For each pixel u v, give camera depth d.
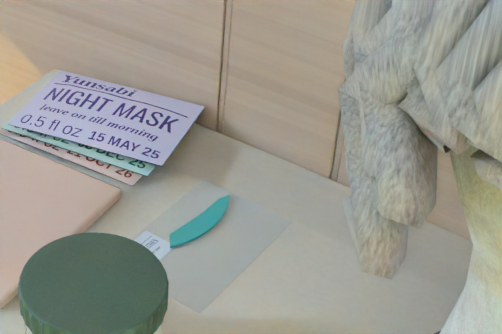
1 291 0.473
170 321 0.471
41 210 0.520
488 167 0.240
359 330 0.467
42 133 0.563
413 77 0.249
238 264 0.502
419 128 0.265
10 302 0.479
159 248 0.509
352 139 0.292
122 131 0.559
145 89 0.612
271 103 0.558
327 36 0.509
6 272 0.483
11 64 0.675
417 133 0.264
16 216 0.516
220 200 0.538
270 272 0.498
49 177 0.542
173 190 0.548
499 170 0.235
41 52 0.650
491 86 0.225
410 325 0.470
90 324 0.400
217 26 0.550
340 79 0.519
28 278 0.420
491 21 0.219
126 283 0.419
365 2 0.286
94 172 0.559
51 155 0.572
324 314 0.475
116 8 0.588
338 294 0.486
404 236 0.287
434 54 0.237
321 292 0.487
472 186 0.295
